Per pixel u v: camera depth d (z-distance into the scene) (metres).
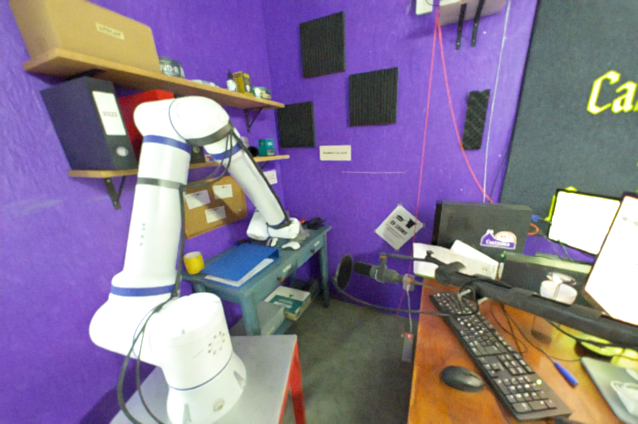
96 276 0.875
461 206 1.123
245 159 0.759
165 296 0.629
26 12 0.616
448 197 1.414
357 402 1.225
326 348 1.560
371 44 1.324
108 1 0.833
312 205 1.838
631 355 0.633
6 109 0.660
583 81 1.019
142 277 0.601
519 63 1.101
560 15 0.986
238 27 1.356
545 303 0.426
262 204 0.902
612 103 1.005
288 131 1.683
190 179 1.176
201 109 0.602
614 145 1.042
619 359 0.623
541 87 1.079
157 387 0.670
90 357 0.882
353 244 1.797
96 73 0.712
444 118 1.293
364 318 1.817
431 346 0.685
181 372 0.531
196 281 1.093
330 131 1.585
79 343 0.849
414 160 1.426
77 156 0.740
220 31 1.252
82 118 0.662
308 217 1.891
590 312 0.376
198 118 0.605
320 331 1.706
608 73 0.979
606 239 0.644
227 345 0.615
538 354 0.646
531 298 0.447
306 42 1.435
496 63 1.134
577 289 0.811
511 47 1.095
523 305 0.458
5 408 0.708
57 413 0.814
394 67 1.286
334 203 1.751
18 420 0.734
